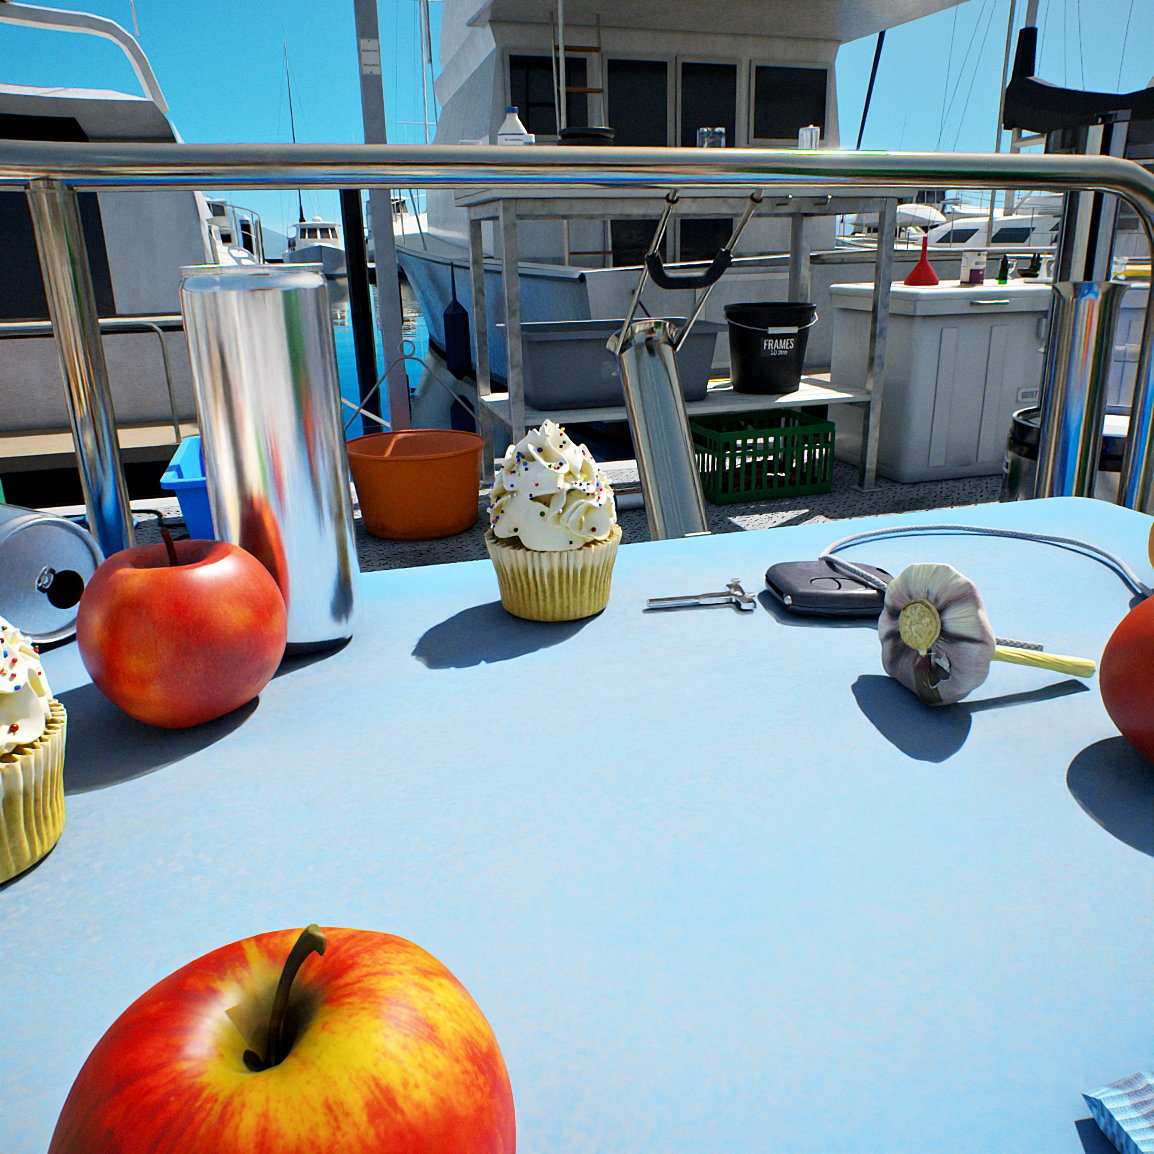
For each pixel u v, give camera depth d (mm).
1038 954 234
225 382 367
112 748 338
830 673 388
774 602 466
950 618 342
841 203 2732
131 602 324
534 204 2481
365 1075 131
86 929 247
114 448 575
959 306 2955
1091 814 291
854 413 3344
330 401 389
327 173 559
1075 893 256
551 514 420
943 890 258
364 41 2652
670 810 295
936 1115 191
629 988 226
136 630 321
